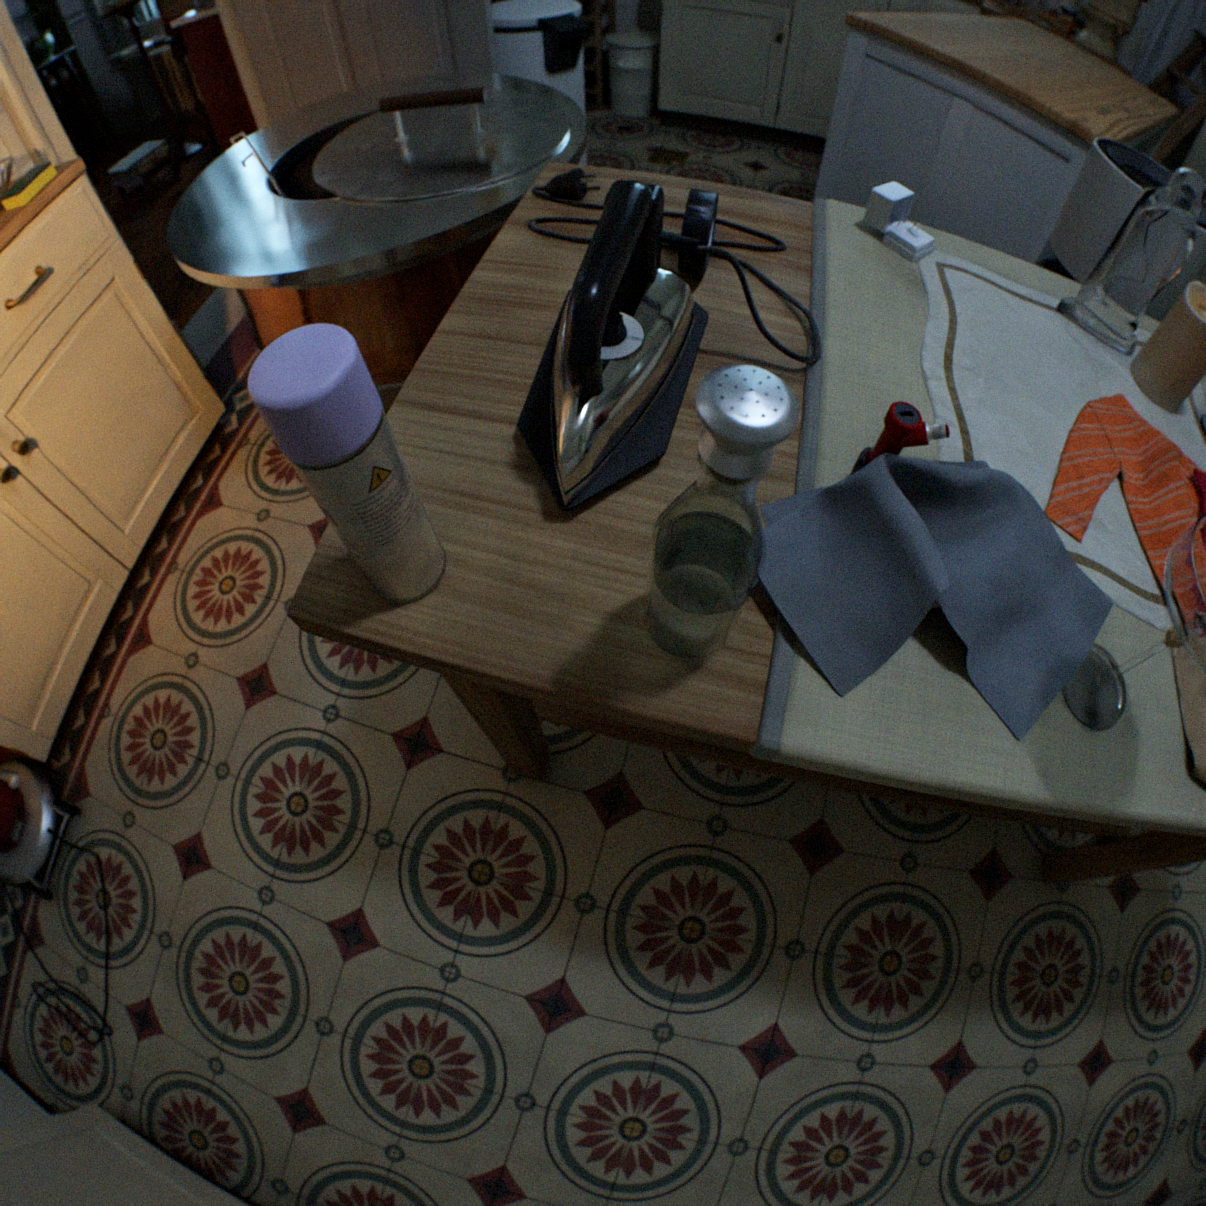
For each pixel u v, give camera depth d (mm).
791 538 429
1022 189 944
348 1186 810
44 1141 551
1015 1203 692
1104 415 488
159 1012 950
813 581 415
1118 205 558
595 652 415
